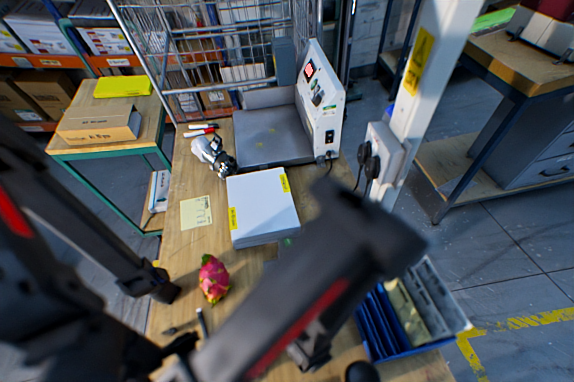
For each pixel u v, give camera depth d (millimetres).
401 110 502
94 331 272
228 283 571
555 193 1842
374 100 2752
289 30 2578
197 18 2177
